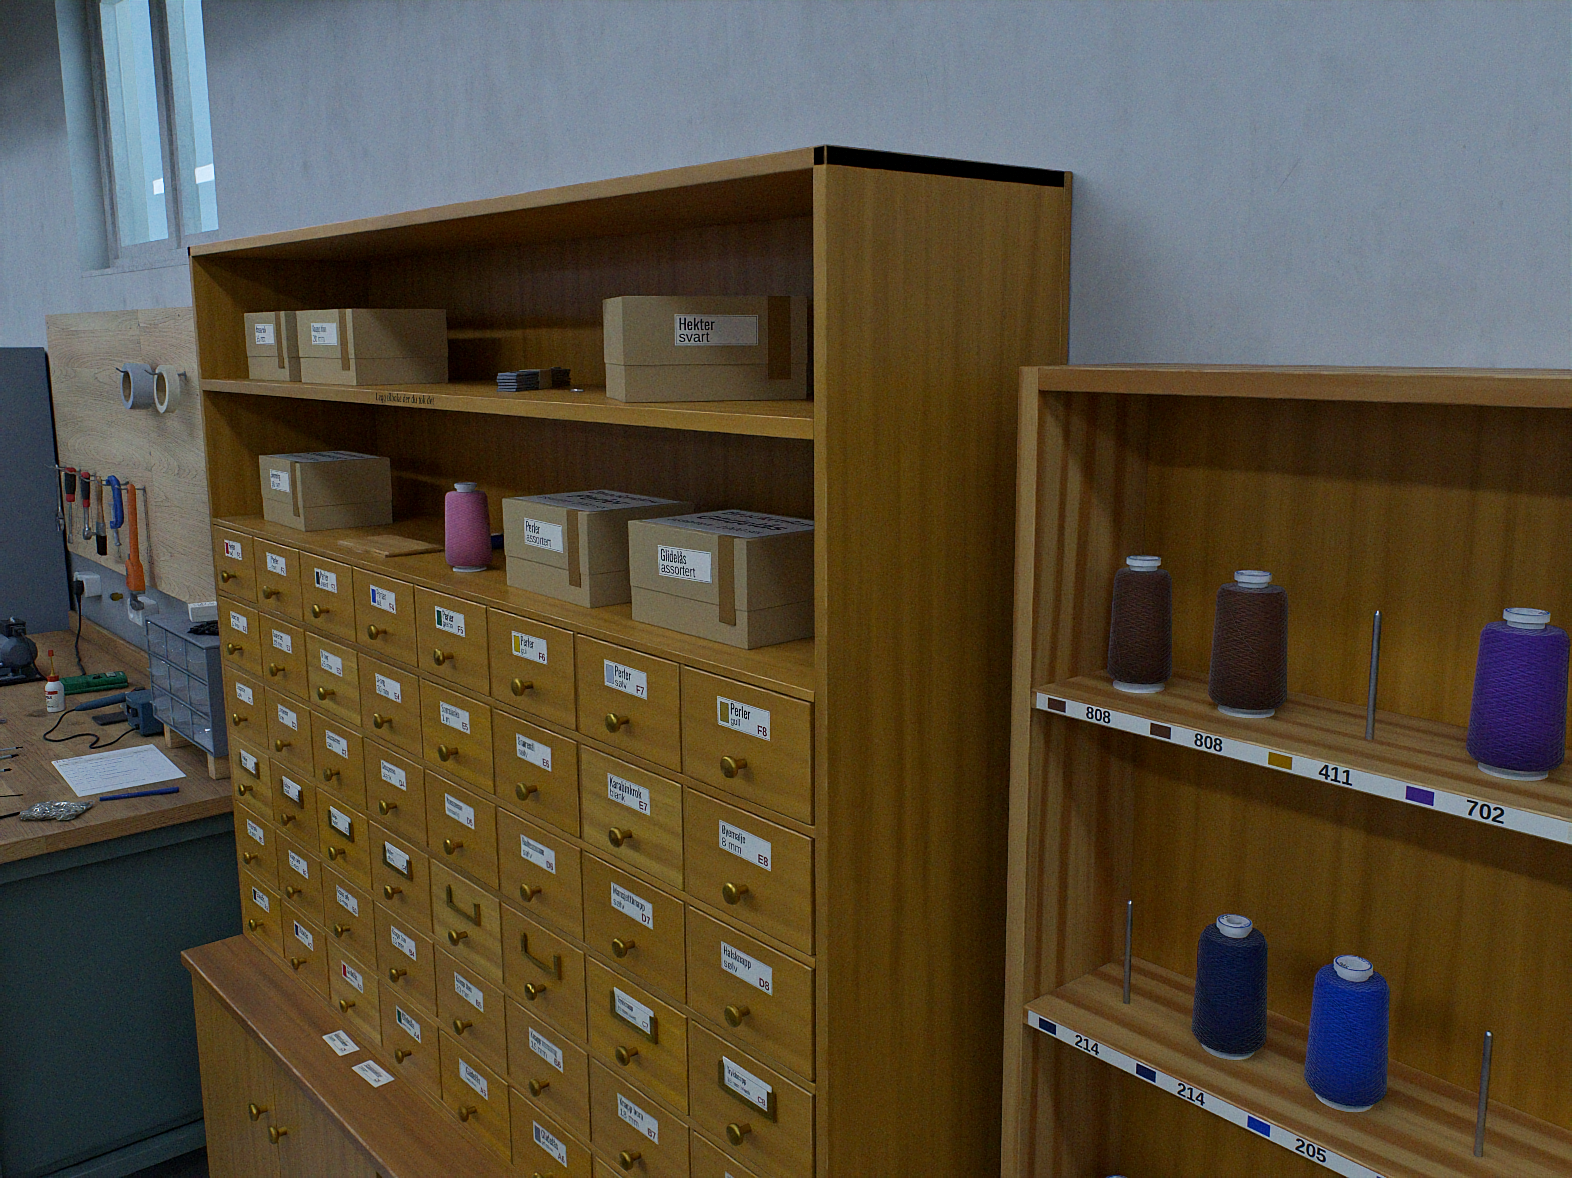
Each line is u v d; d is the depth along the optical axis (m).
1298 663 1.181
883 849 1.257
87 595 4.220
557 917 1.595
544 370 1.830
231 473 2.380
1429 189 1.061
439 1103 1.924
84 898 2.730
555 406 1.465
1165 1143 1.352
